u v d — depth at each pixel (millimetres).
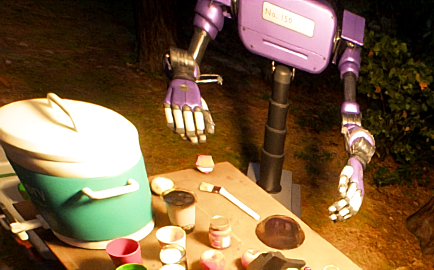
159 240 836
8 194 1315
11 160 665
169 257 790
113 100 2918
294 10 1456
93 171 698
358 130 1301
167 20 3279
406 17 6811
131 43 4002
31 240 1207
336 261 1159
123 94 3054
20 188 1239
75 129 675
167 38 3384
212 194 1186
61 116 699
